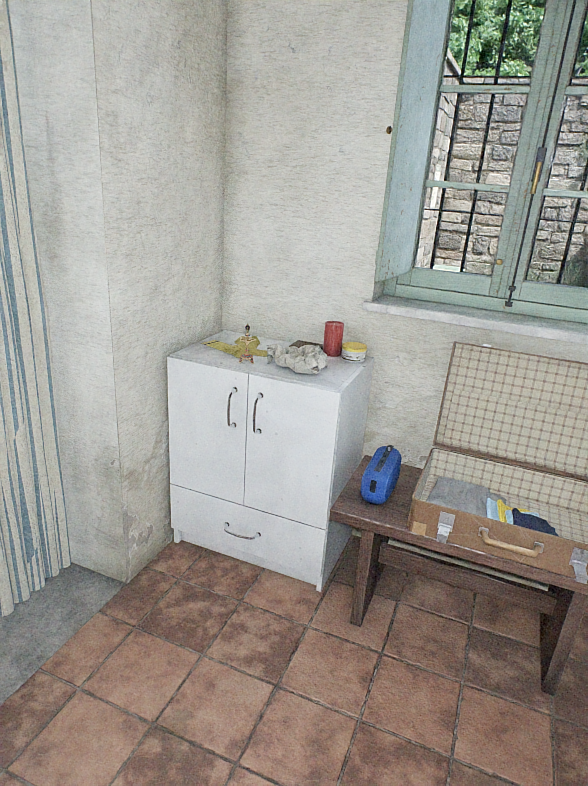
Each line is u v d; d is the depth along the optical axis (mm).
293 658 1675
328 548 1919
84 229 1492
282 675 1619
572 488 1704
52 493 1795
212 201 1931
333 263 1926
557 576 1451
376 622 1833
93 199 1448
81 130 1395
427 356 1906
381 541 1861
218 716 1481
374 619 1845
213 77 1785
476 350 1815
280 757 1388
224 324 2178
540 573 1467
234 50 1815
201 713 1485
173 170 1689
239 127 1894
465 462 1811
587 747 1469
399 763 1394
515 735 1488
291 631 1773
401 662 1688
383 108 1700
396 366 1962
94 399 1692
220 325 2172
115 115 1419
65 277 1574
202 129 1787
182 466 1976
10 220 1429
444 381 1913
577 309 1815
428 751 1429
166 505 2067
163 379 1873
